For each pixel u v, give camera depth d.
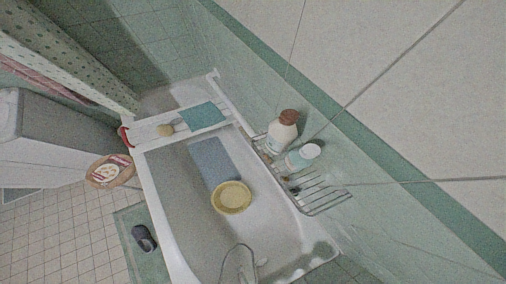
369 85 0.183
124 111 0.878
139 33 0.848
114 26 0.781
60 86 0.890
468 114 0.126
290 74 0.300
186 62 1.113
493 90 0.109
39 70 0.586
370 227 0.363
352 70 0.189
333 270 0.623
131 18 0.778
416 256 0.279
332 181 0.399
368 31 0.153
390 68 0.155
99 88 0.725
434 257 0.244
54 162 0.982
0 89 0.800
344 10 0.161
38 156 0.882
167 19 0.839
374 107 0.191
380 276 0.477
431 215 0.207
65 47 0.586
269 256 0.787
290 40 0.250
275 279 0.658
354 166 0.288
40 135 0.801
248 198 1.140
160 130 0.922
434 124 0.149
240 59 0.472
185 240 0.787
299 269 0.674
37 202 1.308
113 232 1.202
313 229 0.746
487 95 0.112
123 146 1.389
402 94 0.158
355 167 0.288
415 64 0.137
